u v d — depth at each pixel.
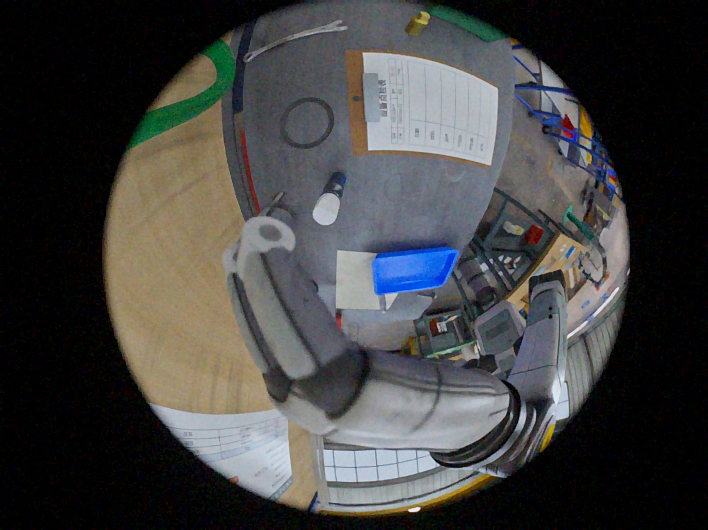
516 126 0.539
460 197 0.310
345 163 0.255
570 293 1.646
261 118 0.161
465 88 0.125
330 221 0.166
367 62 0.110
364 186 0.291
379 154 0.244
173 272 0.070
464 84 0.119
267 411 0.159
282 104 0.153
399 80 0.137
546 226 0.528
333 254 0.415
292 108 0.162
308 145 0.219
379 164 0.260
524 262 1.541
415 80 0.134
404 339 3.977
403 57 0.097
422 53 0.085
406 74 0.126
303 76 0.119
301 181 0.270
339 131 0.210
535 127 0.445
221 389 0.088
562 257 0.583
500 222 1.035
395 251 0.422
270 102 0.143
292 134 0.201
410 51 0.085
